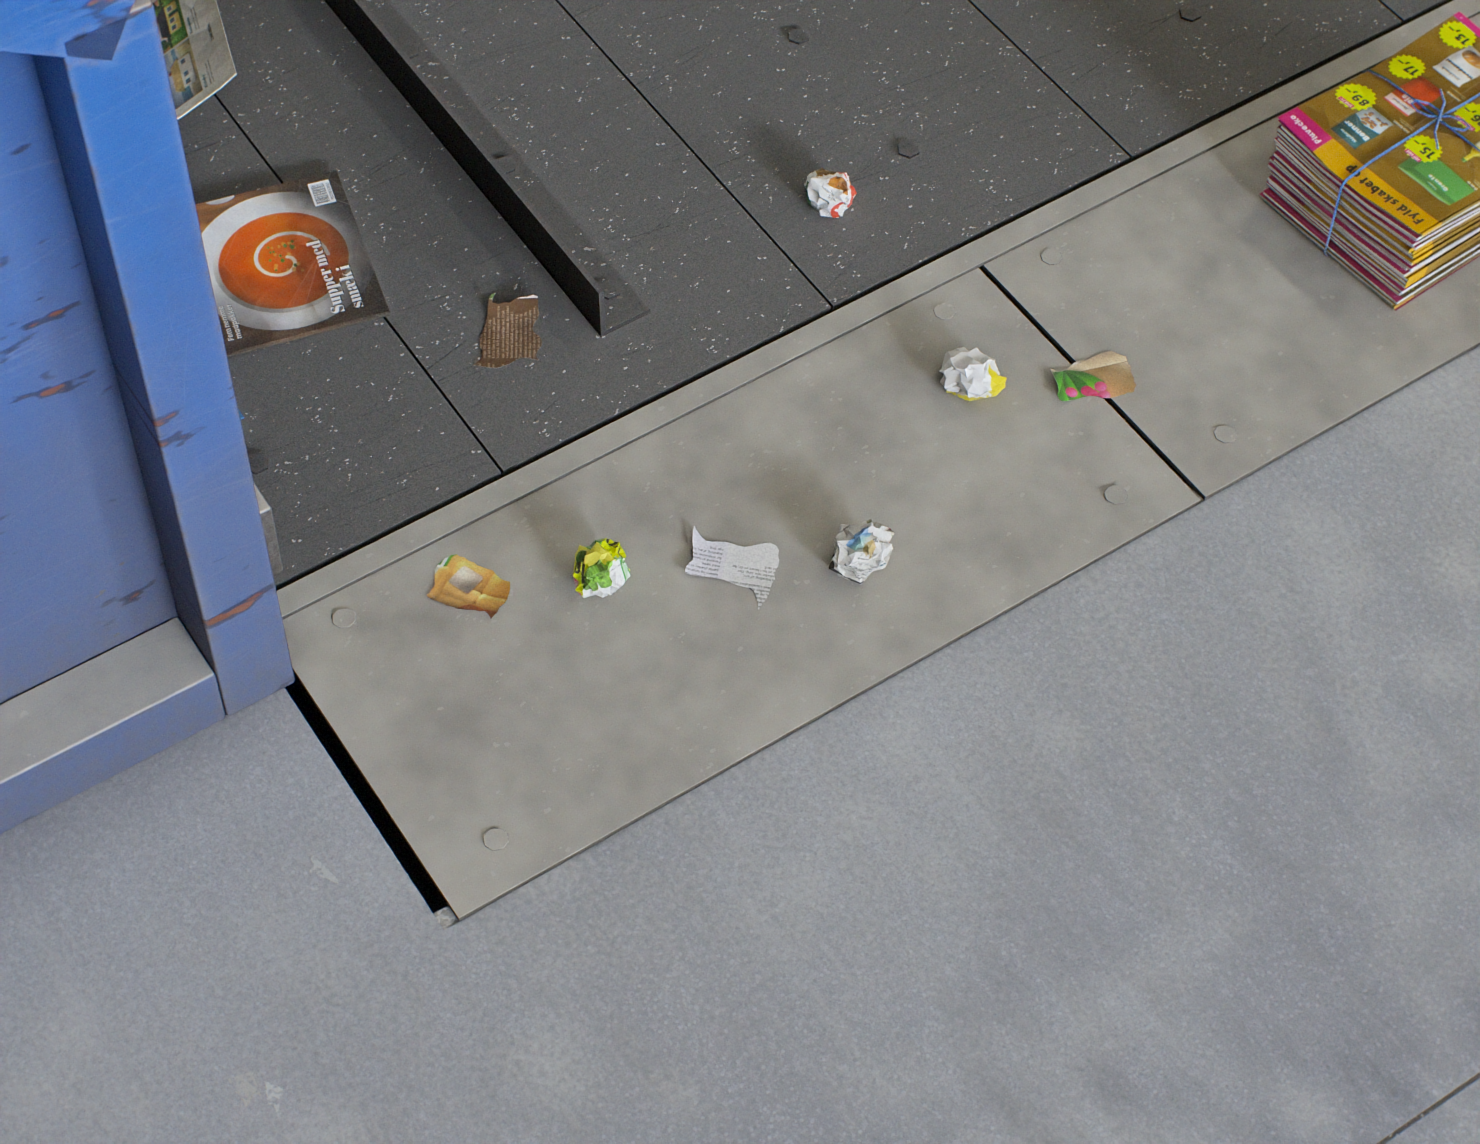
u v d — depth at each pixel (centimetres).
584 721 244.9
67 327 212.1
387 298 275.7
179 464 218.5
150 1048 225.2
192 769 242.1
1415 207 269.8
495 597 253.1
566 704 246.0
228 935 231.8
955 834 238.6
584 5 303.3
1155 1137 221.1
